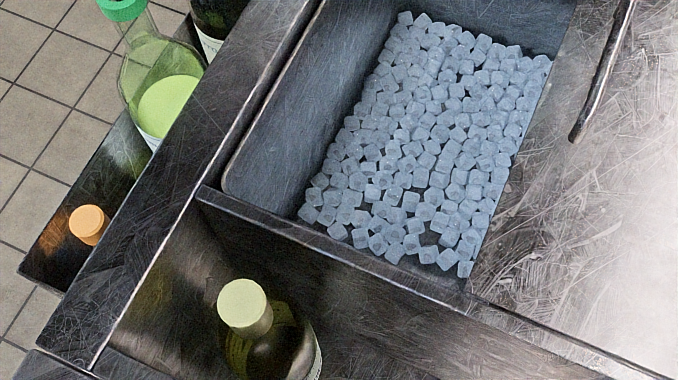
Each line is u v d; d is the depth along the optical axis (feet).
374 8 2.391
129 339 1.539
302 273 1.759
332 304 1.941
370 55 2.616
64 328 1.445
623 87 1.643
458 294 1.455
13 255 4.291
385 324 1.866
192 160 1.599
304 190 2.459
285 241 1.548
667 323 1.412
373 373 2.269
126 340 1.526
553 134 1.596
